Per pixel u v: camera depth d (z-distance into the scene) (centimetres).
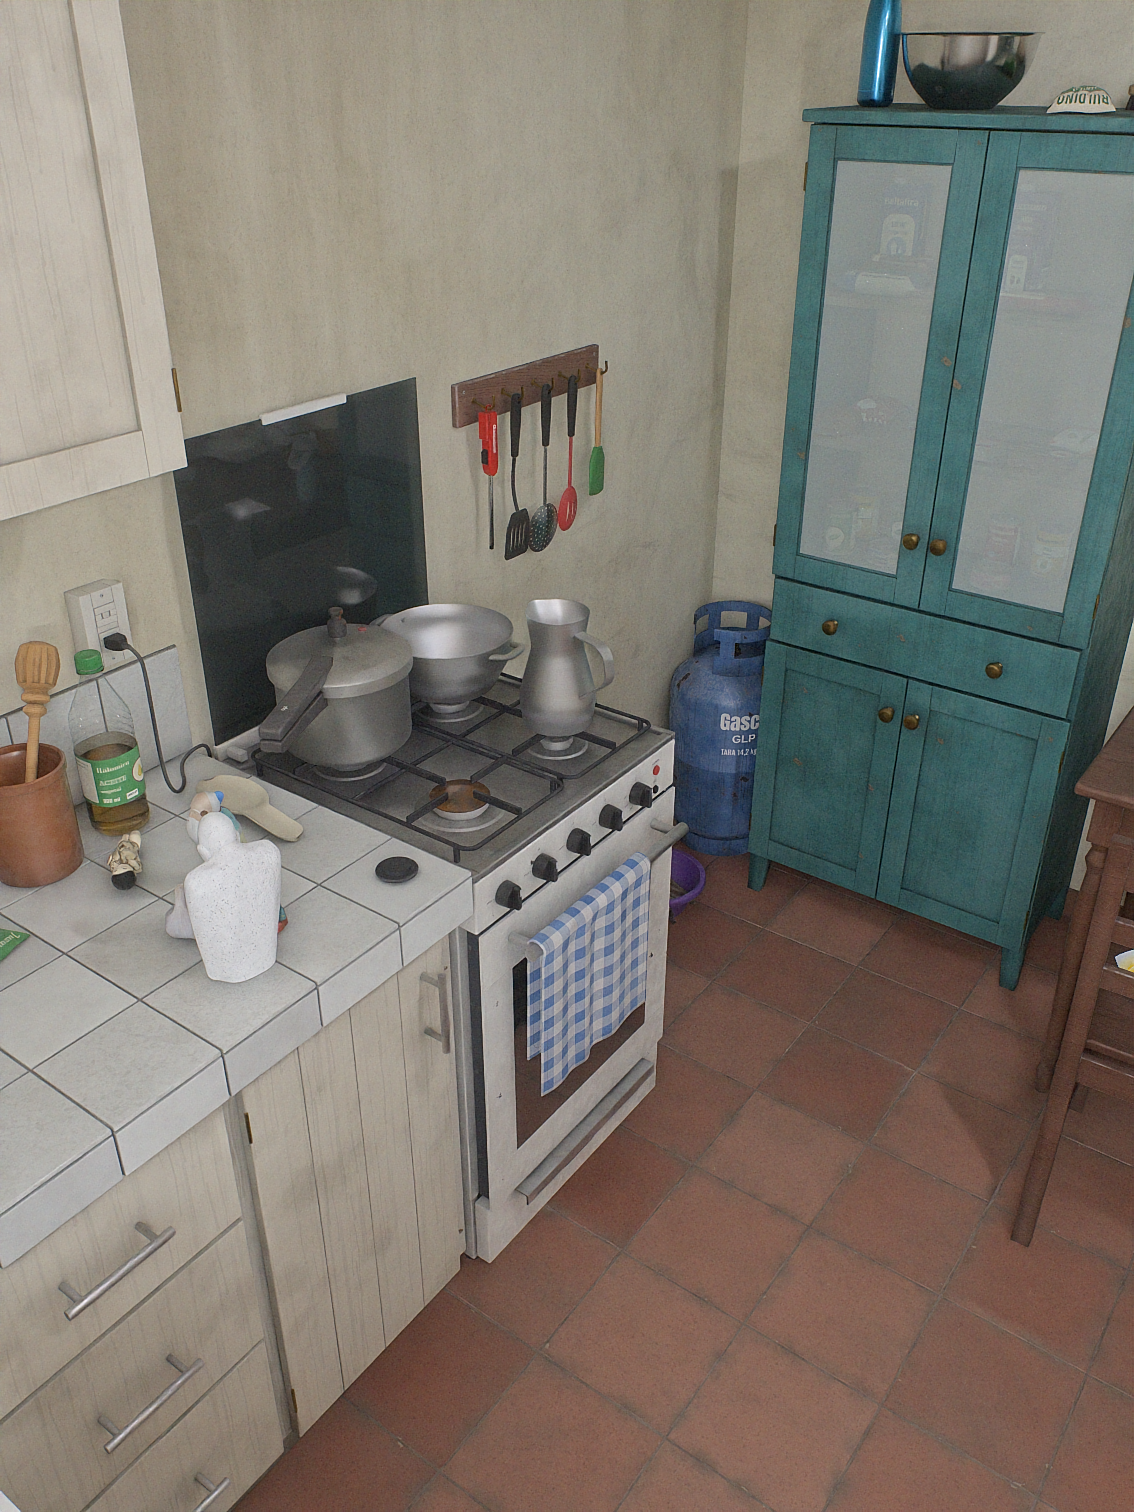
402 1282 197.7
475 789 195.6
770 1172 242.9
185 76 170.1
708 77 269.2
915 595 262.9
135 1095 137.0
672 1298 218.4
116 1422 151.5
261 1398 175.2
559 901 198.4
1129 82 237.7
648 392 286.0
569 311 253.6
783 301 295.7
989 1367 206.9
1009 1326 213.6
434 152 211.2
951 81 226.3
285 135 186.0
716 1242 228.6
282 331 196.1
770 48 274.5
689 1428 197.8
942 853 284.9
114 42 127.5
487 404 238.5
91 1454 149.5
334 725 192.9
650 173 262.3
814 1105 258.3
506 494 254.3
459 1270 223.4
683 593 327.4
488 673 213.9
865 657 275.8
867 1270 223.4
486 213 225.7
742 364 308.4
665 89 258.1
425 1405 201.1
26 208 125.9
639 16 244.5
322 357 204.3
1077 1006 203.6
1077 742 265.1
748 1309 216.5
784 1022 280.4
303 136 188.6
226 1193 155.8
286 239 191.6
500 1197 211.6
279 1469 192.0
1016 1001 286.6
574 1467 192.3
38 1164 128.5
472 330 231.7
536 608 206.4
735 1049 272.8
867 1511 186.5
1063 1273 222.9
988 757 268.5
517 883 187.6
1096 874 234.2
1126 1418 199.2
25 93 122.5
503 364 241.7
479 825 190.6
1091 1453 194.3
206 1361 162.5
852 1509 186.8
